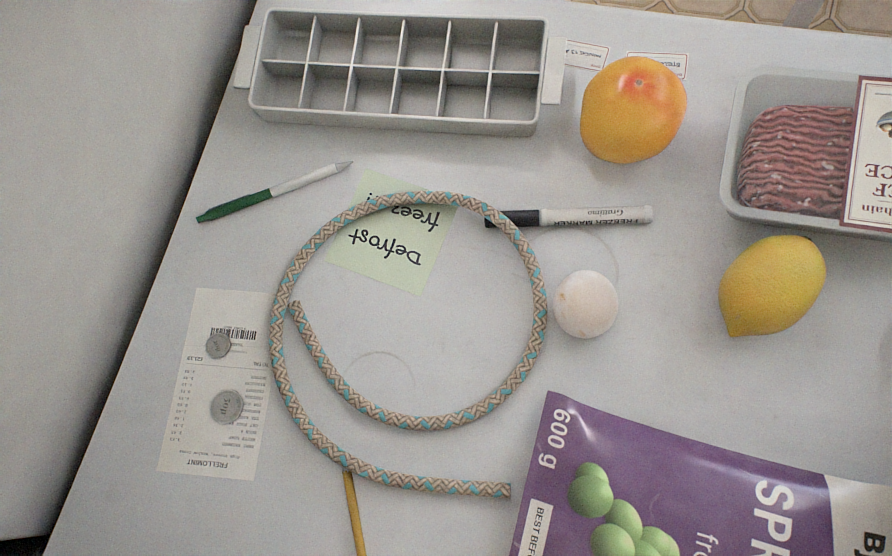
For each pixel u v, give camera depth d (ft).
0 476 1.765
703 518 1.575
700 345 1.822
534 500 1.708
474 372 1.877
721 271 1.865
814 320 1.805
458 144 2.060
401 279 1.971
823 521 1.577
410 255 1.986
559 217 1.915
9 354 1.695
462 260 1.965
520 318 1.900
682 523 1.576
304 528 1.829
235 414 1.926
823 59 1.983
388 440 1.859
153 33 1.924
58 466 1.953
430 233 1.996
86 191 1.807
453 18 2.058
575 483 1.661
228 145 2.158
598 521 1.612
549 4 2.142
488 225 1.948
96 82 1.763
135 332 2.034
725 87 1.999
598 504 1.625
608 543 1.592
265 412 1.922
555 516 1.656
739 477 1.613
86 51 1.714
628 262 1.903
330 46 2.189
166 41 1.981
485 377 1.870
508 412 1.838
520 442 1.815
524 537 1.690
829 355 1.779
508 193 2.000
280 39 2.213
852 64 1.969
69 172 1.740
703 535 1.563
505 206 1.991
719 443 1.756
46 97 1.630
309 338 1.924
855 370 1.763
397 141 2.089
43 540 2.426
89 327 1.933
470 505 1.790
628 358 1.836
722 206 1.911
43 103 1.625
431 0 2.200
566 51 2.092
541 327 1.848
